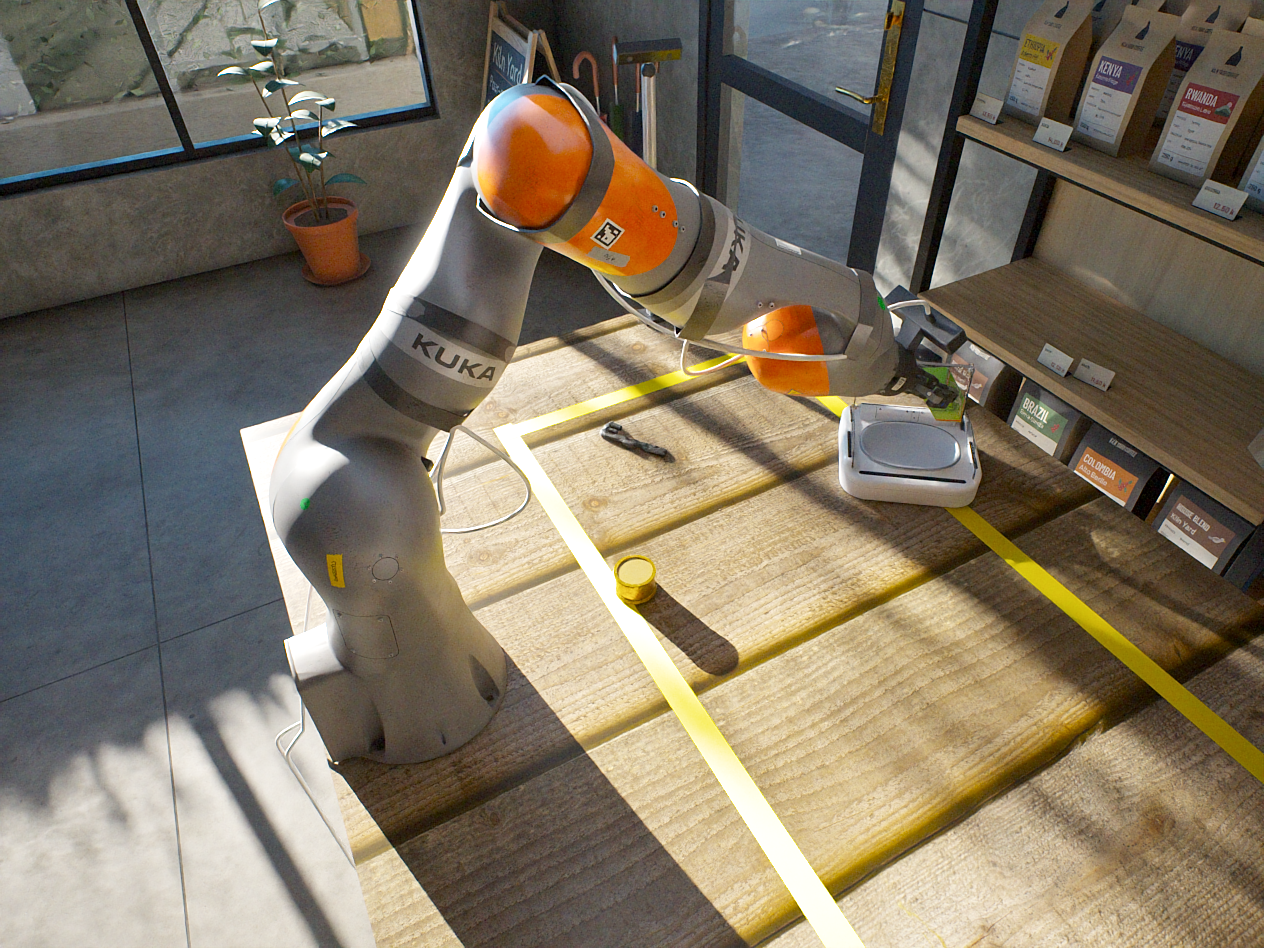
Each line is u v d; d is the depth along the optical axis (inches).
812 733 42.76
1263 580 62.40
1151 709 43.39
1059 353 58.37
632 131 121.79
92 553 92.79
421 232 151.47
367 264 141.77
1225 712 43.17
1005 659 45.89
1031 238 70.47
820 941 35.42
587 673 45.77
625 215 28.80
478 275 31.17
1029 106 55.81
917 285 67.49
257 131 123.79
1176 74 53.06
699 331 35.11
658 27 115.03
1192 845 38.11
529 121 27.39
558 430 61.83
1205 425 54.16
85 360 122.08
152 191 131.09
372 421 34.07
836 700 44.18
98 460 104.88
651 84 59.96
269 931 62.88
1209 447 52.51
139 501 99.02
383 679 39.08
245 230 141.13
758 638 47.30
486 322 31.03
